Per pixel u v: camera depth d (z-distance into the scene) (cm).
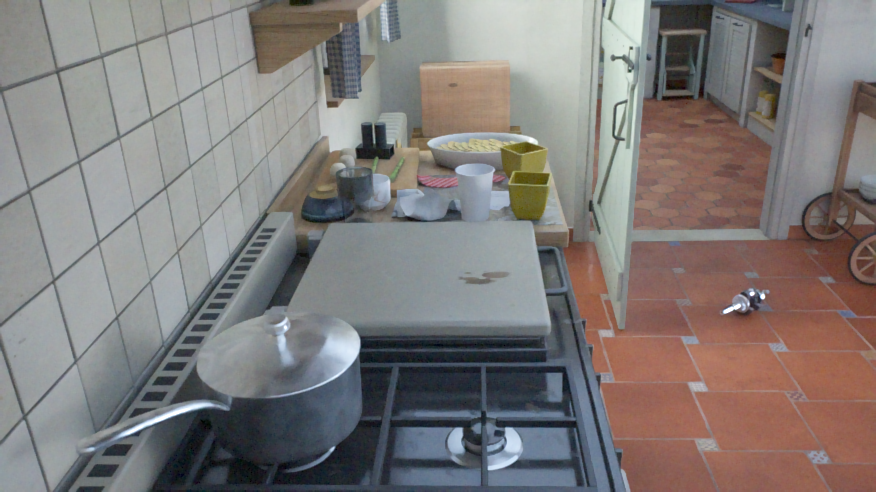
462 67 323.4
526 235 142.9
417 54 340.9
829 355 271.5
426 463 94.6
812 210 359.9
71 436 81.8
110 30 91.6
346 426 92.0
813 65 334.2
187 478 93.4
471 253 135.9
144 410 90.7
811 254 352.8
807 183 357.7
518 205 156.9
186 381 97.7
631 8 264.4
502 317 113.3
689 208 414.2
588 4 327.8
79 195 84.2
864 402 244.8
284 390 84.7
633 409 245.3
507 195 174.2
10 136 71.8
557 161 358.9
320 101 216.9
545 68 340.9
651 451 225.6
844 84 337.6
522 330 112.4
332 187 165.8
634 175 265.4
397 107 351.6
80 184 84.4
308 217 162.9
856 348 275.3
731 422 237.4
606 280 326.9
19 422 73.2
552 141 354.9
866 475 213.0
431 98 329.6
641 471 217.6
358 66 214.4
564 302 133.5
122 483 80.1
